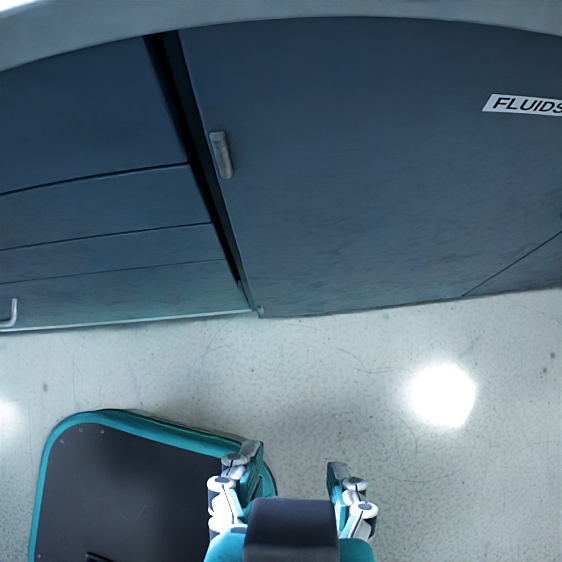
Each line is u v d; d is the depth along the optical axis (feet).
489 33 0.607
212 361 3.207
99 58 0.608
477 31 0.605
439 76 0.726
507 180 1.178
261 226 1.363
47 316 2.542
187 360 3.207
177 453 2.219
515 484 2.918
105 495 2.138
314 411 3.109
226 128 0.843
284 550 0.398
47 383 3.136
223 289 2.103
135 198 1.102
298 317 3.302
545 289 3.366
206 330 3.271
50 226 1.186
